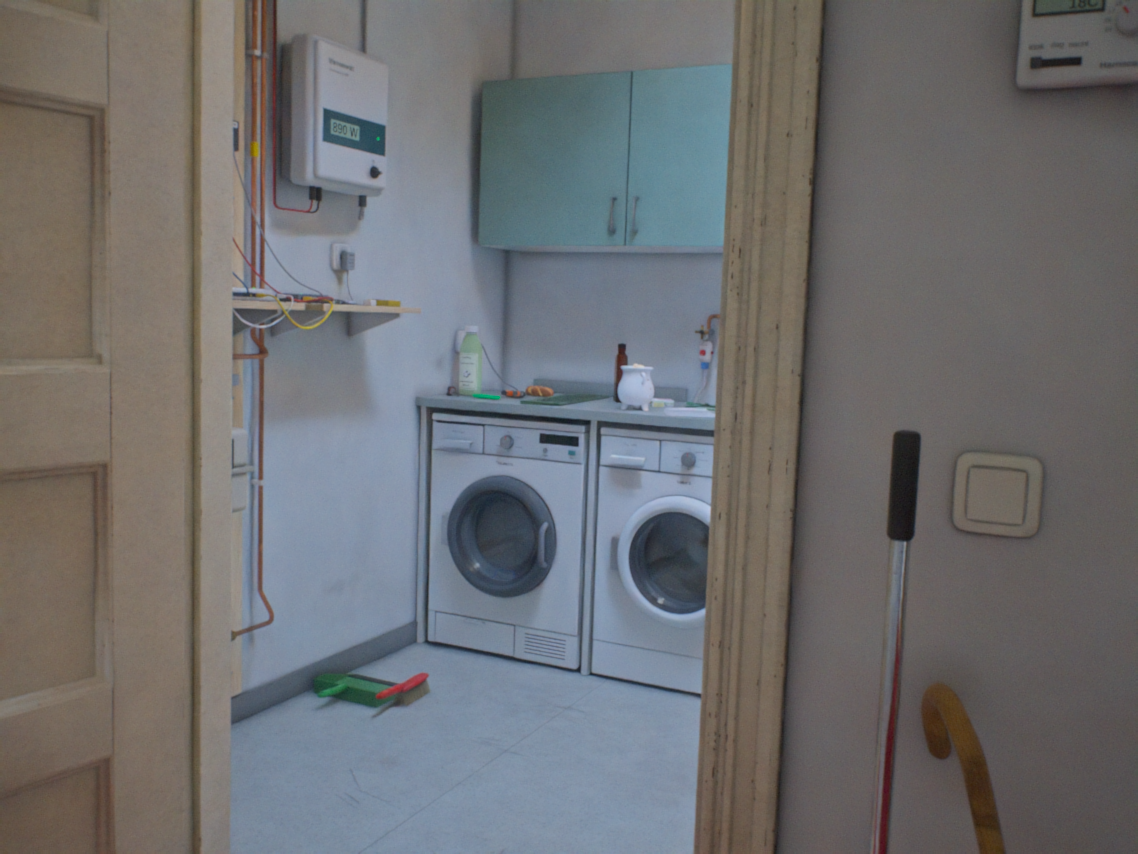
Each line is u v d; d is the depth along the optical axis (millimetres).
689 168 3649
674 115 3658
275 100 3071
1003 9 1049
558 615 3685
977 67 1063
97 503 1453
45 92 1339
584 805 2689
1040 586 1073
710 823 1233
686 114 3639
